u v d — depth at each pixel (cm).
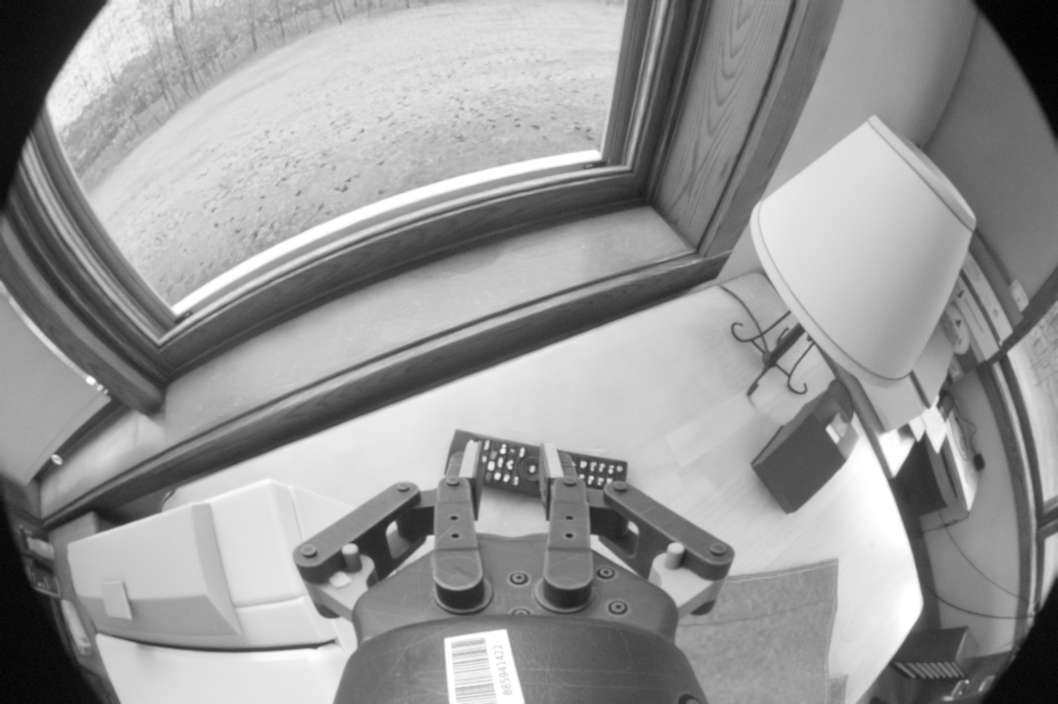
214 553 13.5
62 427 17.5
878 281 18.8
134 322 27.1
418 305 44.2
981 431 54.8
